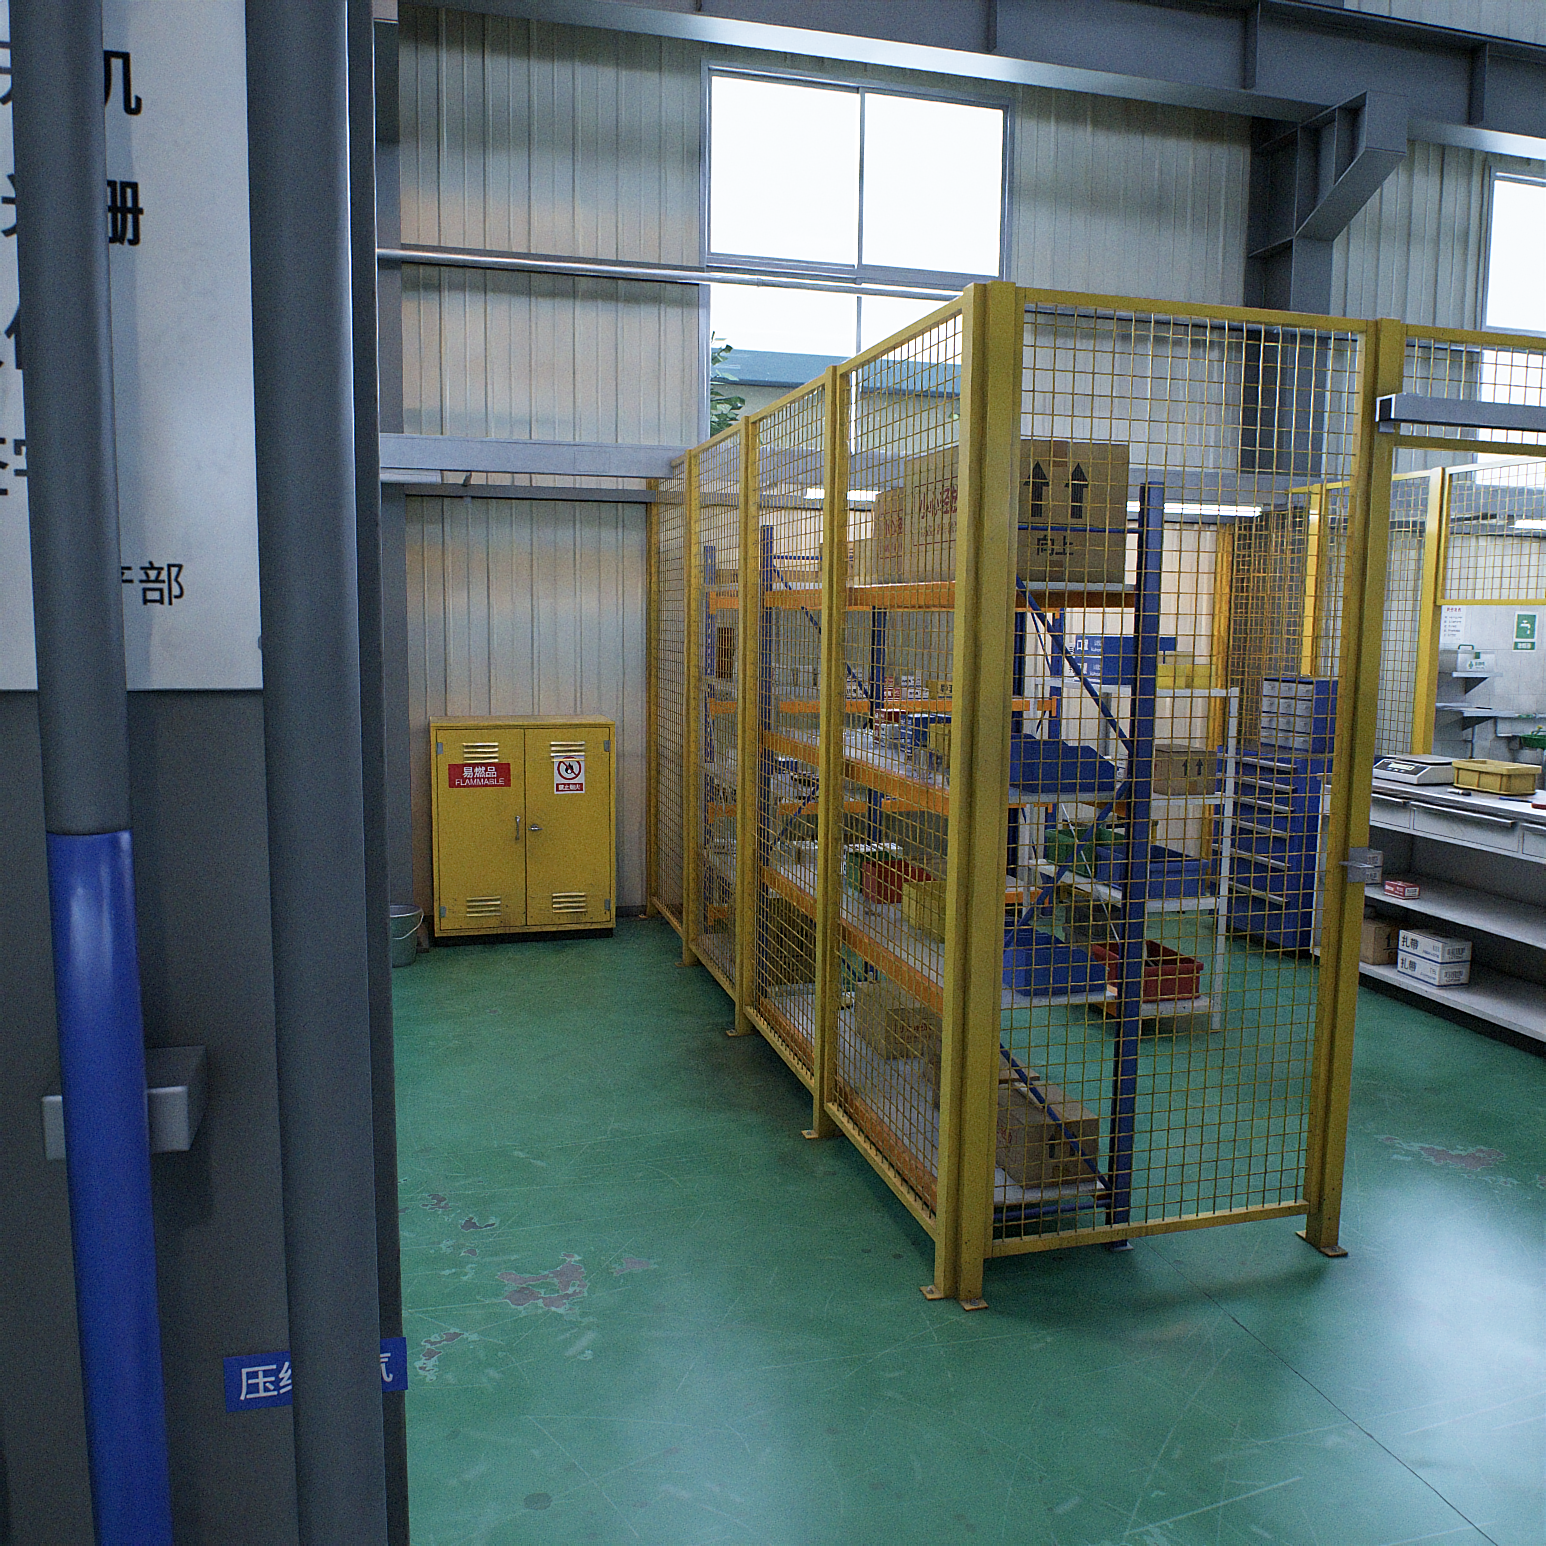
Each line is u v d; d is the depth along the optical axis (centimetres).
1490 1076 475.7
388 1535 90.9
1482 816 513.7
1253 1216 337.1
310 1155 37.1
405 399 654.7
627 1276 326.3
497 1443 259.0
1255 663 786.9
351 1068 37.3
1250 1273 330.4
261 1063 42.6
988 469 290.9
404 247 630.3
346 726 36.3
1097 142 736.3
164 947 41.3
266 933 42.1
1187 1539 233.2
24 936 40.2
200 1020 41.9
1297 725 665.3
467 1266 330.0
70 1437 42.3
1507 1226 356.3
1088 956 315.9
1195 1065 486.1
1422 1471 252.0
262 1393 43.7
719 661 587.4
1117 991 338.9
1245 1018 544.2
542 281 665.4
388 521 613.3
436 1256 334.9
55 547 33.7
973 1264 314.7
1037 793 330.5
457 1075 466.9
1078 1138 322.0
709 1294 318.1
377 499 82.5
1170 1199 372.9
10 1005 40.3
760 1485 247.5
